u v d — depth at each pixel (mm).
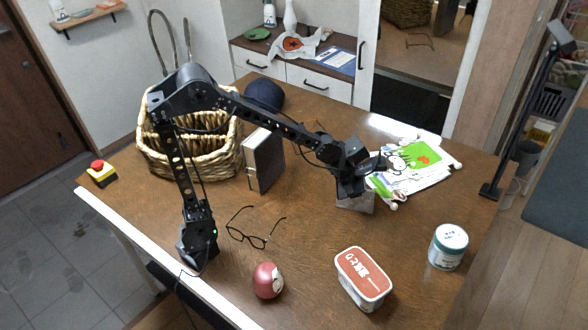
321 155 953
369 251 1060
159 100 730
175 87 765
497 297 1835
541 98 1950
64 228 2315
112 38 2540
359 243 1083
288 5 2156
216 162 1250
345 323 910
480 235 1081
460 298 1842
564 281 1879
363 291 871
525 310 1780
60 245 2218
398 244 1073
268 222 1159
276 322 921
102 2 2397
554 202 2258
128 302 1920
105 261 2116
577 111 2928
